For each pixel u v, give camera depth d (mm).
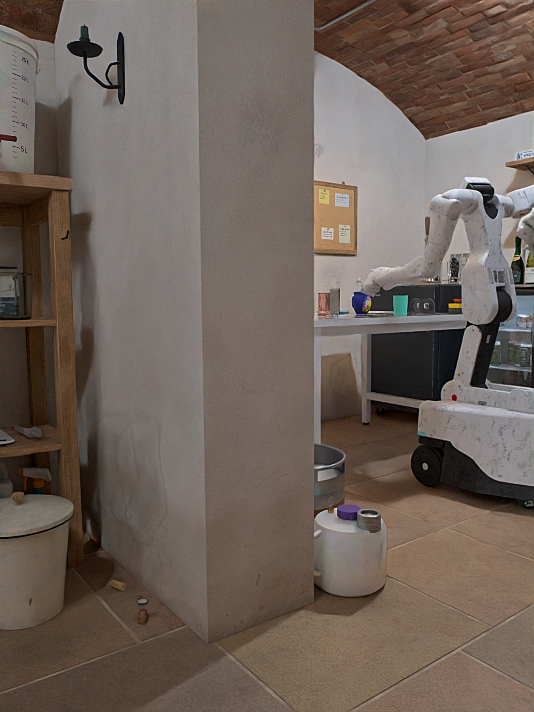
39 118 2067
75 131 1950
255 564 1504
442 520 2230
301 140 1489
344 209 3988
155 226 1517
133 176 1605
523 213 2672
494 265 2534
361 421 4012
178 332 1452
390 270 2738
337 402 4108
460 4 3098
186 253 1395
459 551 1955
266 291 1460
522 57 3395
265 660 1372
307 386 1562
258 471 1487
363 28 3427
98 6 1733
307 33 1474
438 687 1269
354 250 4061
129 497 1774
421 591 1693
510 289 2558
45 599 1527
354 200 4030
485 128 4039
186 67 1341
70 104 1974
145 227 1564
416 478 2653
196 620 1477
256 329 1451
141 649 1418
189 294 1396
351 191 4014
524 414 2319
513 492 2292
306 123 1494
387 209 4259
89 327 1955
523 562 1865
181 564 1523
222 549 1440
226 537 1445
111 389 1833
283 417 1522
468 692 1250
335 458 2108
